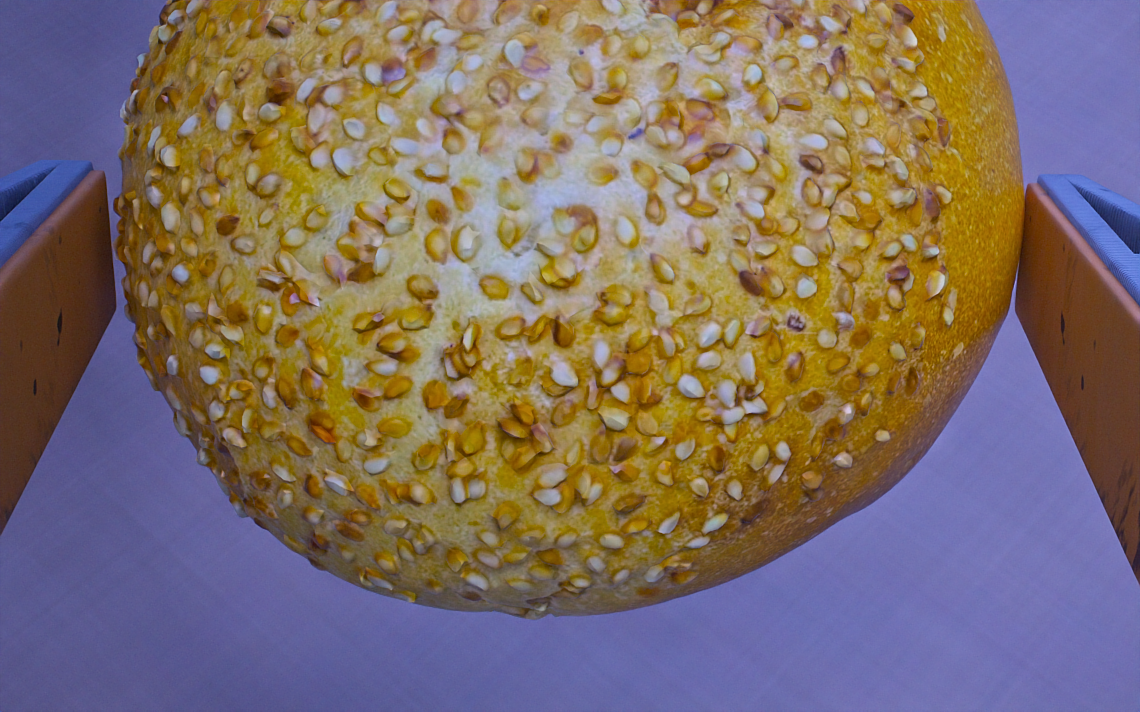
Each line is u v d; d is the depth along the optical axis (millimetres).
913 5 150
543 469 132
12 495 125
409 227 129
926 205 143
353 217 130
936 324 145
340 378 130
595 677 342
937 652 348
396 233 130
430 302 129
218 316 133
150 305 138
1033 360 398
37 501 364
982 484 375
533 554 135
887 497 372
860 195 138
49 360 134
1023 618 354
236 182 133
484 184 130
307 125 131
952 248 145
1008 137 156
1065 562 363
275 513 138
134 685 337
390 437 130
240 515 144
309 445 132
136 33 459
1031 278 159
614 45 135
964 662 347
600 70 135
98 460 371
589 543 135
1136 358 128
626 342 131
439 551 135
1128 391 130
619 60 135
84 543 357
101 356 389
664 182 133
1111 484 134
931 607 355
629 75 135
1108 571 362
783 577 358
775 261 135
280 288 131
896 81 144
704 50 137
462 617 349
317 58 133
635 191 132
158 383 143
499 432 131
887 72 144
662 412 133
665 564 140
